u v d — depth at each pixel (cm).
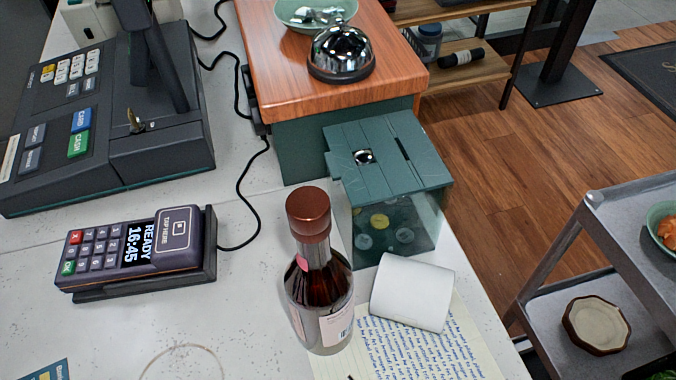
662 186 67.7
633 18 258.9
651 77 219.7
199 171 62.3
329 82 49.4
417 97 55.5
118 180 59.1
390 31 57.0
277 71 52.1
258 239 55.7
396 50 54.1
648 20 257.0
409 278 43.6
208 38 86.2
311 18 57.7
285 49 55.1
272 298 50.3
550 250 75.5
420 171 44.2
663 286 56.8
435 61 200.3
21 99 69.8
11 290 52.0
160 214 51.3
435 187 43.1
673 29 249.9
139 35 55.7
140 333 48.1
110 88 67.0
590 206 63.0
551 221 165.7
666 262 59.1
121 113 61.5
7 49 160.8
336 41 47.6
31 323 49.2
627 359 84.1
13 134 64.1
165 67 55.0
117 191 60.5
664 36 245.4
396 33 56.7
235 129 69.4
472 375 44.0
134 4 42.7
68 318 49.5
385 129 48.4
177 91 58.2
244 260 53.7
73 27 77.7
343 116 54.0
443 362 44.9
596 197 63.0
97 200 60.8
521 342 121.6
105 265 48.5
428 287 43.0
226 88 76.5
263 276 52.2
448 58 192.5
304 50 54.8
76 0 75.1
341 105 51.0
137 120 60.4
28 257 55.0
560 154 188.2
